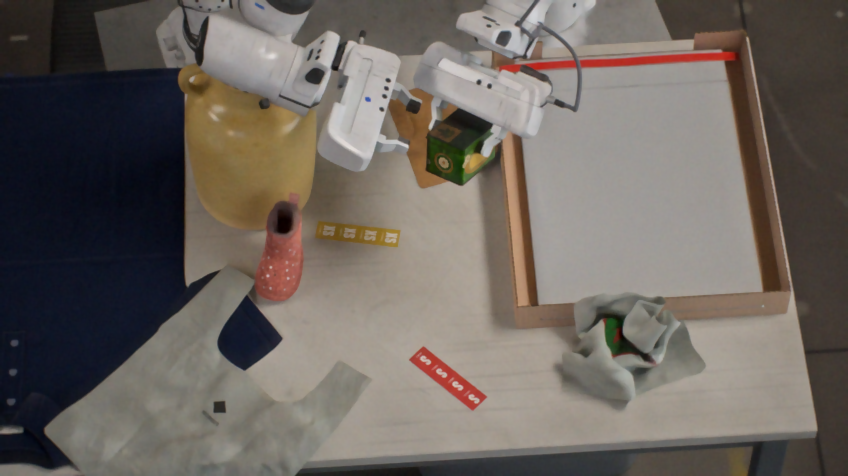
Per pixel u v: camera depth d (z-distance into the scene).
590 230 3.398
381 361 3.306
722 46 3.596
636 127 3.505
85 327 3.341
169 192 3.478
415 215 3.451
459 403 3.265
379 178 3.491
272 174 3.314
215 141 3.268
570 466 4.138
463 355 3.310
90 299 3.369
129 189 3.481
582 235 3.393
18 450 3.225
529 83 3.124
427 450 3.222
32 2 4.848
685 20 4.794
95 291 3.377
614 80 3.557
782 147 4.604
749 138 3.520
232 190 3.341
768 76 4.707
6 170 3.504
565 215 3.414
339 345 3.323
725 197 3.428
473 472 4.134
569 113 3.522
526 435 3.234
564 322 3.326
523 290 3.369
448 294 3.370
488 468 4.124
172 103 3.576
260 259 3.410
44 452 3.222
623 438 3.229
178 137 3.538
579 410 3.256
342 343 3.325
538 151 3.482
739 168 3.458
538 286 3.343
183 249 3.420
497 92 3.149
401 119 3.553
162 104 3.574
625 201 3.427
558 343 3.319
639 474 4.188
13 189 3.484
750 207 3.447
